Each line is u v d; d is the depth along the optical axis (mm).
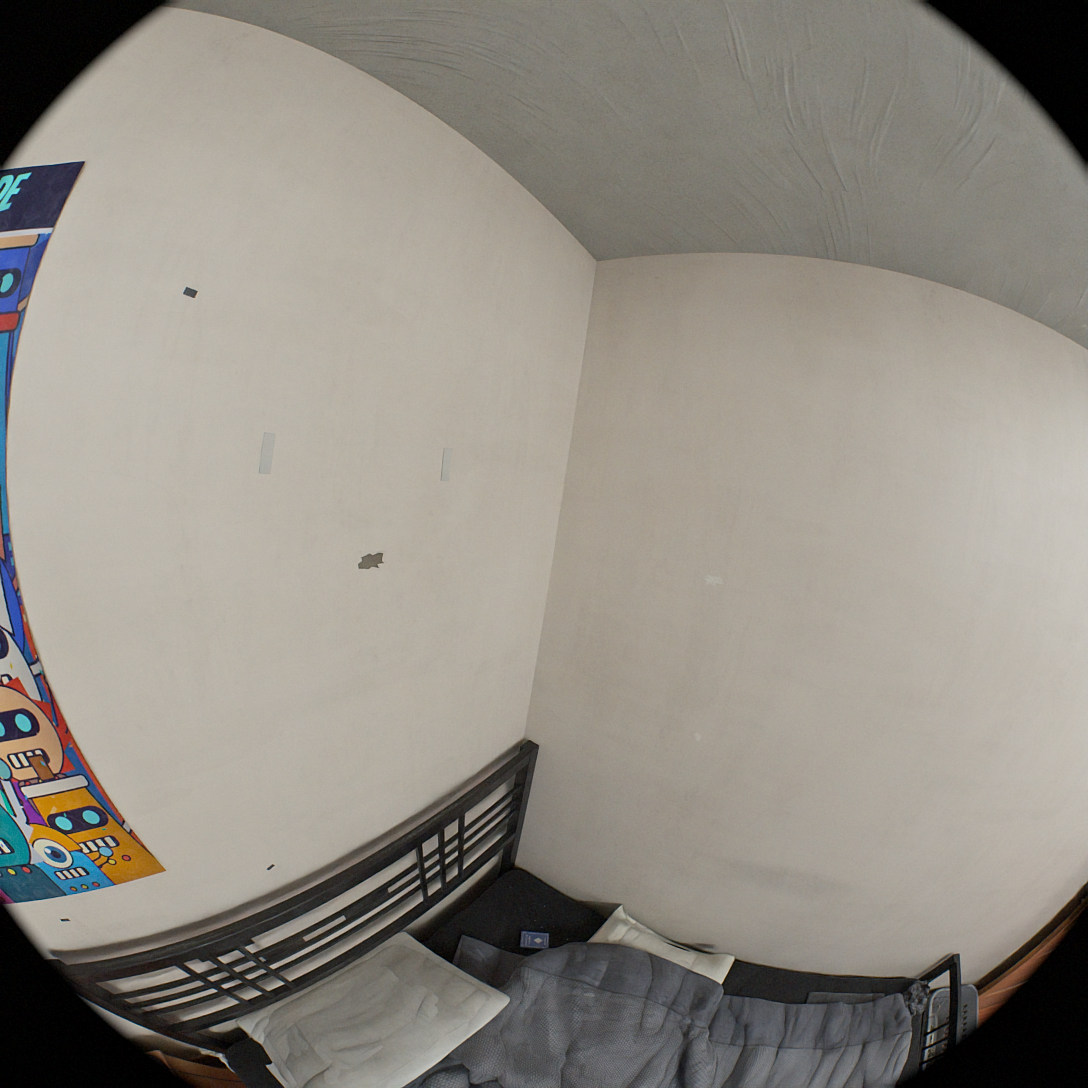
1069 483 216
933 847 350
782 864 602
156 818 210
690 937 724
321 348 368
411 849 584
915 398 458
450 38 163
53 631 135
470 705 785
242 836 327
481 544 710
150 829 195
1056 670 223
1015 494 329
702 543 742
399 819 639
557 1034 333
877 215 310
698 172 408
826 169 277
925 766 429
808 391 591
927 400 442
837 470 575
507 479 733
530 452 775
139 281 154
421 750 671
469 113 327
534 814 1052
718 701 729
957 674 414
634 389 798
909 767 455
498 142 404
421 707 653
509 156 443
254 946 271
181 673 281
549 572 951
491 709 862
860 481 550
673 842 783
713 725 735
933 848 349
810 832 575
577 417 884
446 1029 295
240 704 351
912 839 400
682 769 775
